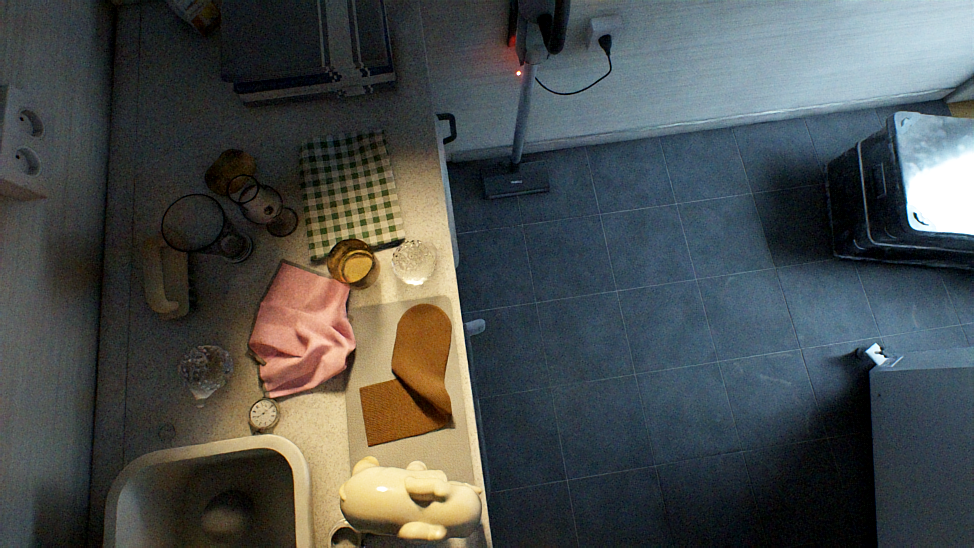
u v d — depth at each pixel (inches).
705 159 76.31
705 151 76.67
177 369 32.83
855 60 65.20
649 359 68.27
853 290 71.19
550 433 65.59
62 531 28.74
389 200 35.71
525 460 64.68
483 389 66.95
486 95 60.26
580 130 72.48
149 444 31.61
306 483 26.82
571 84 60.70
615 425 65.96
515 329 69.12
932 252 67.13
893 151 62.59
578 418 66.13
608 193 74.64
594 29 49.57
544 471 64.36
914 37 62.07
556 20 35.40
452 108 61.90
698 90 66.56
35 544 26.99
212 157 36.85
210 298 34.10
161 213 35.66
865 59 65.34
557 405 66.53
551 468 64.47
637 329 69.33
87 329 32.64
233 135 37.35
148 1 40.35
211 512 28.07
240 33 35.37
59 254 31.24
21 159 28.36
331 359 31.99
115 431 31.78
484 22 48.23
